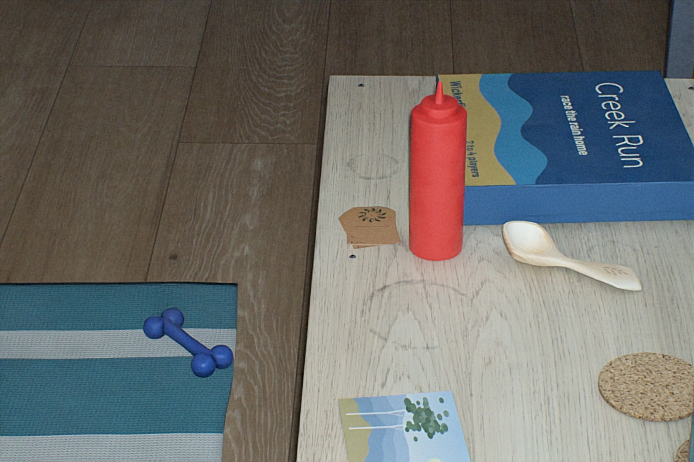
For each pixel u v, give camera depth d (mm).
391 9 3273
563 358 1619
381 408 1551
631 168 1826
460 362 1614
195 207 2649
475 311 1686
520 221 1768
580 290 1717
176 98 2962
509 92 1979
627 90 1982
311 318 1677
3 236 2579
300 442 1514
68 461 2119
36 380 2262
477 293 1713
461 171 1722
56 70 3057
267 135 2846
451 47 3130
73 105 2942
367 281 1733
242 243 2559
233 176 2730
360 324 1668
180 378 2259
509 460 1491
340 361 1616
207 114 2911
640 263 1759
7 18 3248
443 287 1723
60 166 2760
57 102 2952
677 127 1904
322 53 3111
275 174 2735
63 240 2568
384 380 1591
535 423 1535
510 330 1658
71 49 3131
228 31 3193
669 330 1657
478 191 1799
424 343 1641
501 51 3114
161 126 2875
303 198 2670
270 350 2325
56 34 3186
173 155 2790
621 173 1817
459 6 3284
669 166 1829
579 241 1796
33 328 2363
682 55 2920
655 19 3229
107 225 2604
